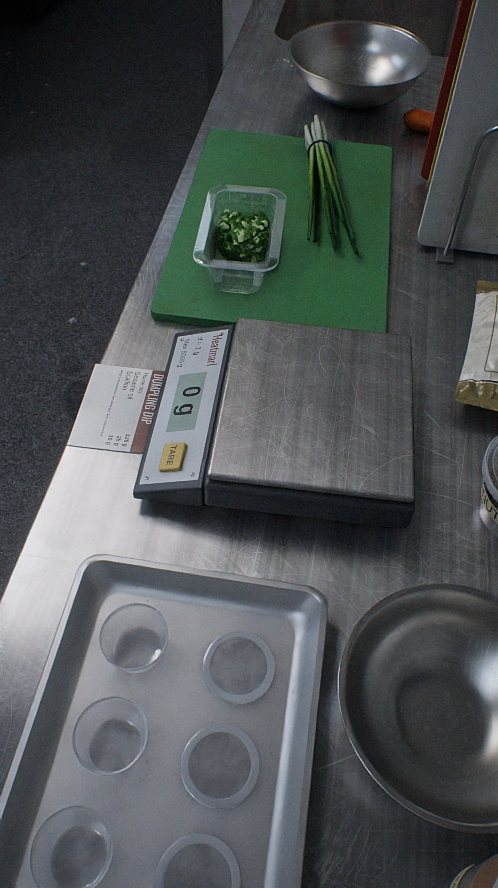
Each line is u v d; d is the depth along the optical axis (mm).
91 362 2111
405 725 625
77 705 629
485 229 992
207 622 678
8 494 1824
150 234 2488
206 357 834
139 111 2991
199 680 645
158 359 887
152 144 2839
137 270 2370
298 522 749
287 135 1213
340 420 750
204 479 720
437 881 555
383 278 972
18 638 666
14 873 550
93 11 3568
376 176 1121
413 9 1741
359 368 796
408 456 723
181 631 672
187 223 1036
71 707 628
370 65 1331
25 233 2475
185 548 727
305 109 1267
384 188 1102
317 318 921
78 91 3080
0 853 546
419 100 1296
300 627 676
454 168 930
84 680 642
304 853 565
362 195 1089
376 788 595
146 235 2485
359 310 932
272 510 731
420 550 733
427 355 903
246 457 717
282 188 1095
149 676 646
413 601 643
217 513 754
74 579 676
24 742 586
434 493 776
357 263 990
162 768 599
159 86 3124
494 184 938
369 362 802
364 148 1170
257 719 625
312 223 1036
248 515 753
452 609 651
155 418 797
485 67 828
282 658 659
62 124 2914
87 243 2450
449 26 1731
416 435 824
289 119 1245
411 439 737
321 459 718
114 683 641
